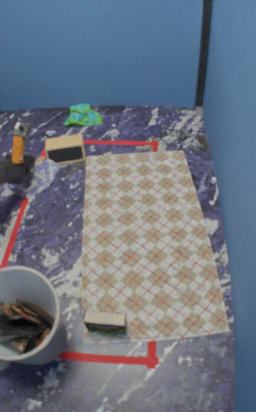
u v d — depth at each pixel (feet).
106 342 2.012
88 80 3.688
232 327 2.048
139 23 3.025
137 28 3.079
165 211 2.761
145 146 3.382
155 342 2.014
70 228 2.685
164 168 3.123
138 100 3.895
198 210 2.757
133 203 2.832
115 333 2.026
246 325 1.770
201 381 1.800
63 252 2.526
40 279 1.802
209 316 2.108
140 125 3.651
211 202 2.832
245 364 1.651
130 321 2.115
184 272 2.360
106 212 2.773
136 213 2.756
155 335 2.037
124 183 3.000
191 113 3.821
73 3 2.829
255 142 1.795
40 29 3.094
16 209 2.846
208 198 2.865
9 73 3.587
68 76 3.645
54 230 2.675
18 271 1.825
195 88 3.670
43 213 2.804
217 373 1.827
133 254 2.484
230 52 2.221
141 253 2.488
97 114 3.816
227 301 2.189
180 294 2.239
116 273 2.376
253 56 1.675
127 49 3.313
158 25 3.027
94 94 3.856
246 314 1.803
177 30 3.055
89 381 1.831
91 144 3.437
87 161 3.228
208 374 1.829
